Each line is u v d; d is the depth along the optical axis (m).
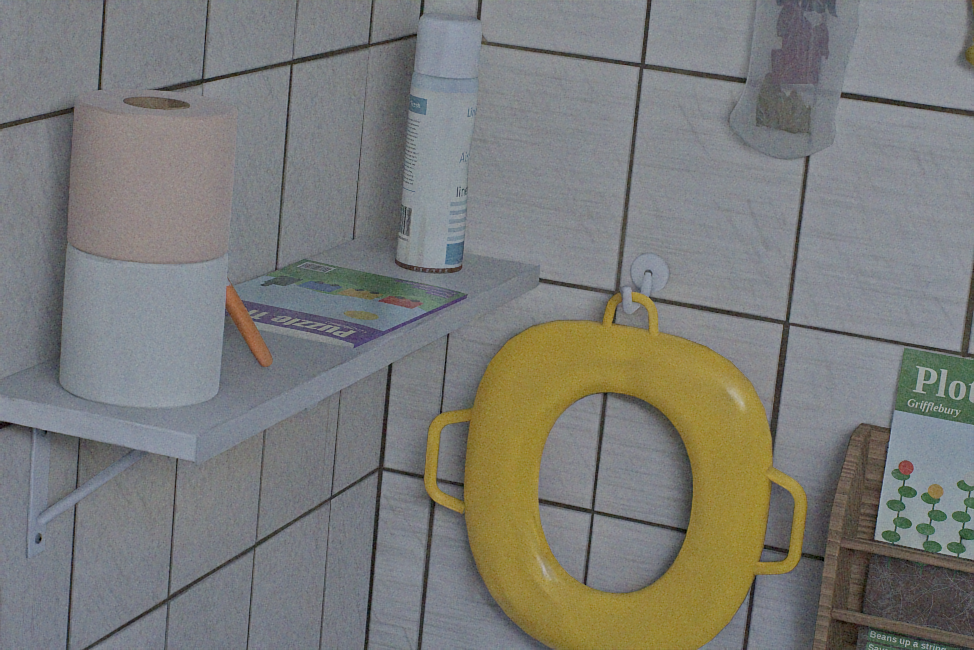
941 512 2.136
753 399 2.148
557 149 2.221
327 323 1.854
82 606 1.818
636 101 2.188
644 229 2.206
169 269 1.590
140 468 1.868
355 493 2.295
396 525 2.348
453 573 2.337
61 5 1.642
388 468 2.342
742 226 2.173
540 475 2.286
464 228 2.090
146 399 1.607
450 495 2.322
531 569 2.246
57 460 1.743
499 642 2.334
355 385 2.248
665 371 2.160
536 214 2.240
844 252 2.145
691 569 2.189
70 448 1.758
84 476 1.787
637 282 2.212
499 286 2.057
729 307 2.192
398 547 2.352
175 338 1.604
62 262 1.703
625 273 2.221
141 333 1.596
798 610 2.222
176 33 1.803
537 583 2.245
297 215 2.062
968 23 2.070
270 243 2.021
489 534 2.251
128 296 1.590
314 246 2.107
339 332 1.833
